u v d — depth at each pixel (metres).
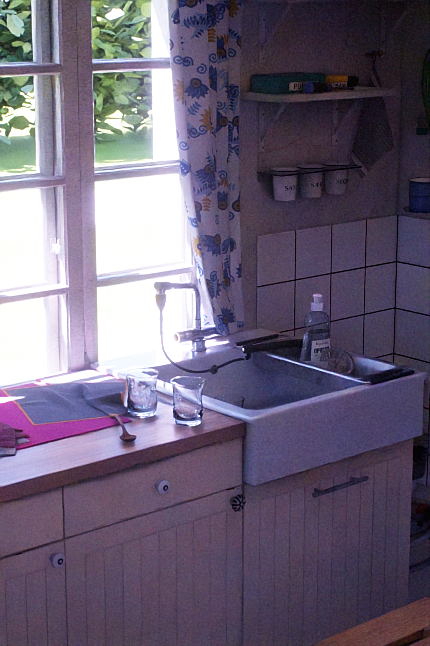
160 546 3.064
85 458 2.902
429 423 4.381
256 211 3.957
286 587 3.360
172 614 3.125
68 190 3.466
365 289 4.311
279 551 3.320
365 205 4.254
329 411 3.297
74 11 3.383
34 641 2.877
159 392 3.386
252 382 3.797
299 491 3.329
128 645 3.053
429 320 4.313
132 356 3.668
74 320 3.551
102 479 2.919
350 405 3.342
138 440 3.020
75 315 3.550
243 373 3.770
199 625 3.189
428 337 4.327
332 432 3.317
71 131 3.440
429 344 4.329
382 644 2.791
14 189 3.362
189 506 3.100
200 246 3.669
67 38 3.384
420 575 4.075
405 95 4.258
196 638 3.190
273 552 3.307
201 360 3.664
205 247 3.684
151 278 3.695
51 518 2.848
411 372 3.483
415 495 4.342
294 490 3.317
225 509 3.177
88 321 3.581
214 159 3.698
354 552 3.506
